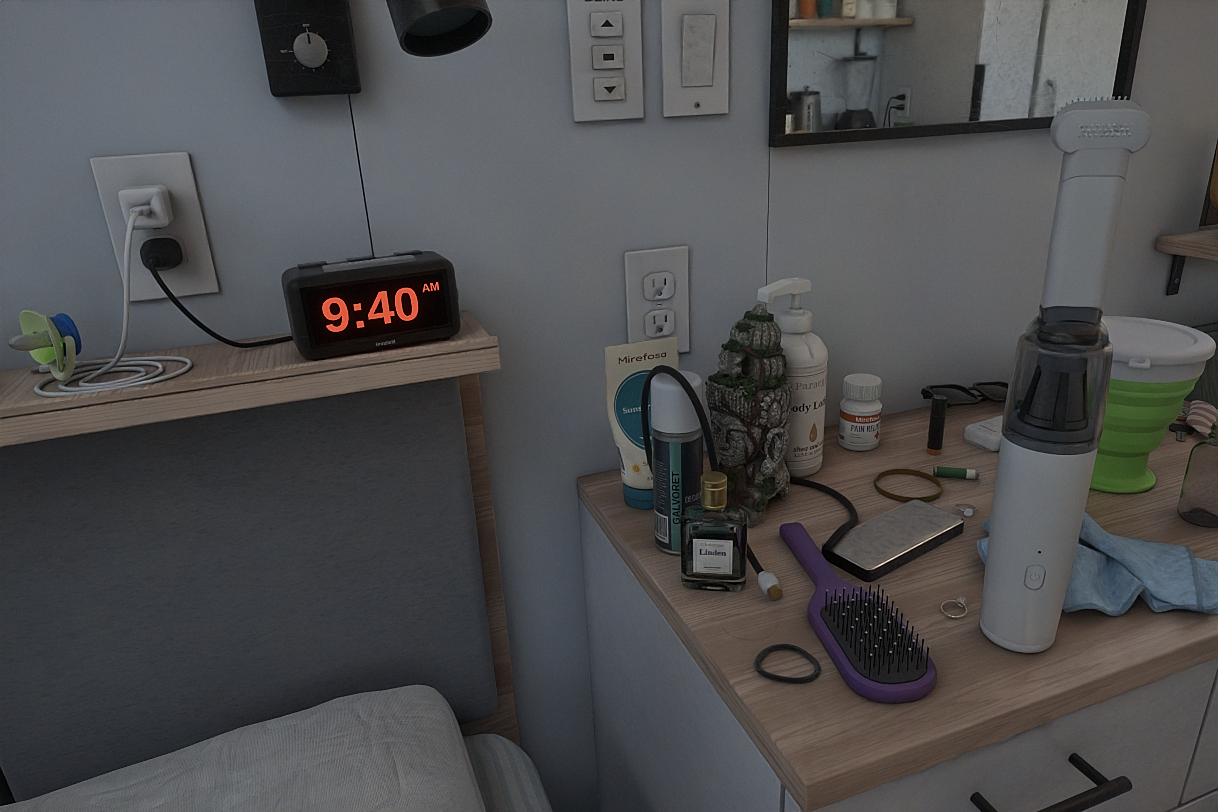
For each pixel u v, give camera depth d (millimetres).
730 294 862
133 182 632
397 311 634
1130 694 583
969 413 985
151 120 627
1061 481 515
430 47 502
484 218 743
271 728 684
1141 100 974
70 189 623
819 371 803
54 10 584
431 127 701
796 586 661
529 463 843
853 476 841
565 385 828
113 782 646
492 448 823
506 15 693
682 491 689
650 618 704
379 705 712
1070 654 570
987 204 944
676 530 704
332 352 623
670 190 799
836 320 922
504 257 762
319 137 673
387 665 794
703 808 655
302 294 598
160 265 630
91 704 702
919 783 527
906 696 528
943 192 916
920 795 532
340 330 618
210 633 719
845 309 921
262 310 702
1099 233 472
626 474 786
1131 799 635
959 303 978
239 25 627
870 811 518
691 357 870
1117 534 714
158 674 715
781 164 832
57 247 633
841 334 931
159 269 638
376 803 591
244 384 585
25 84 592
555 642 932
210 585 705
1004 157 930
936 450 877
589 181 767
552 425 838
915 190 901
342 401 693
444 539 771
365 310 622
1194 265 1105
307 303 602
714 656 584
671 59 750
